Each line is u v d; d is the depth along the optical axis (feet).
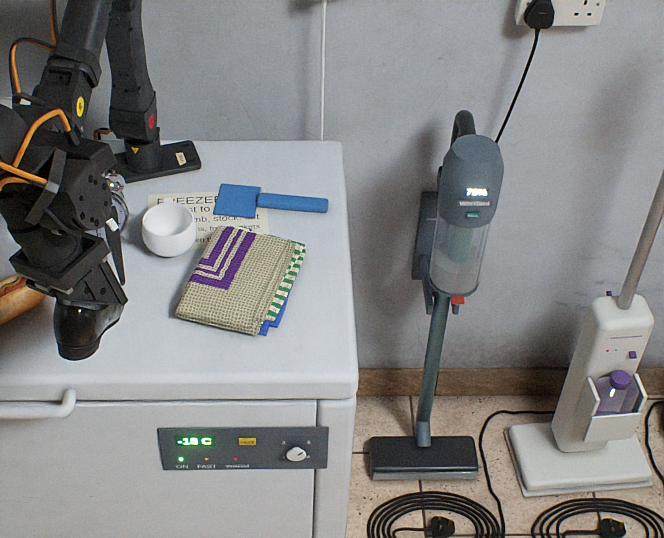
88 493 5.259
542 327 7.555
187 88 5.920
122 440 4.925
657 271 7.144
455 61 5.838
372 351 7.696
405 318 7.436
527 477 7.366
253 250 5.009
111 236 4.137
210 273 4.883
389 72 5.878
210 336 4.759
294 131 6.165
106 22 4.456
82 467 5.085
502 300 7.326
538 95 6.028
